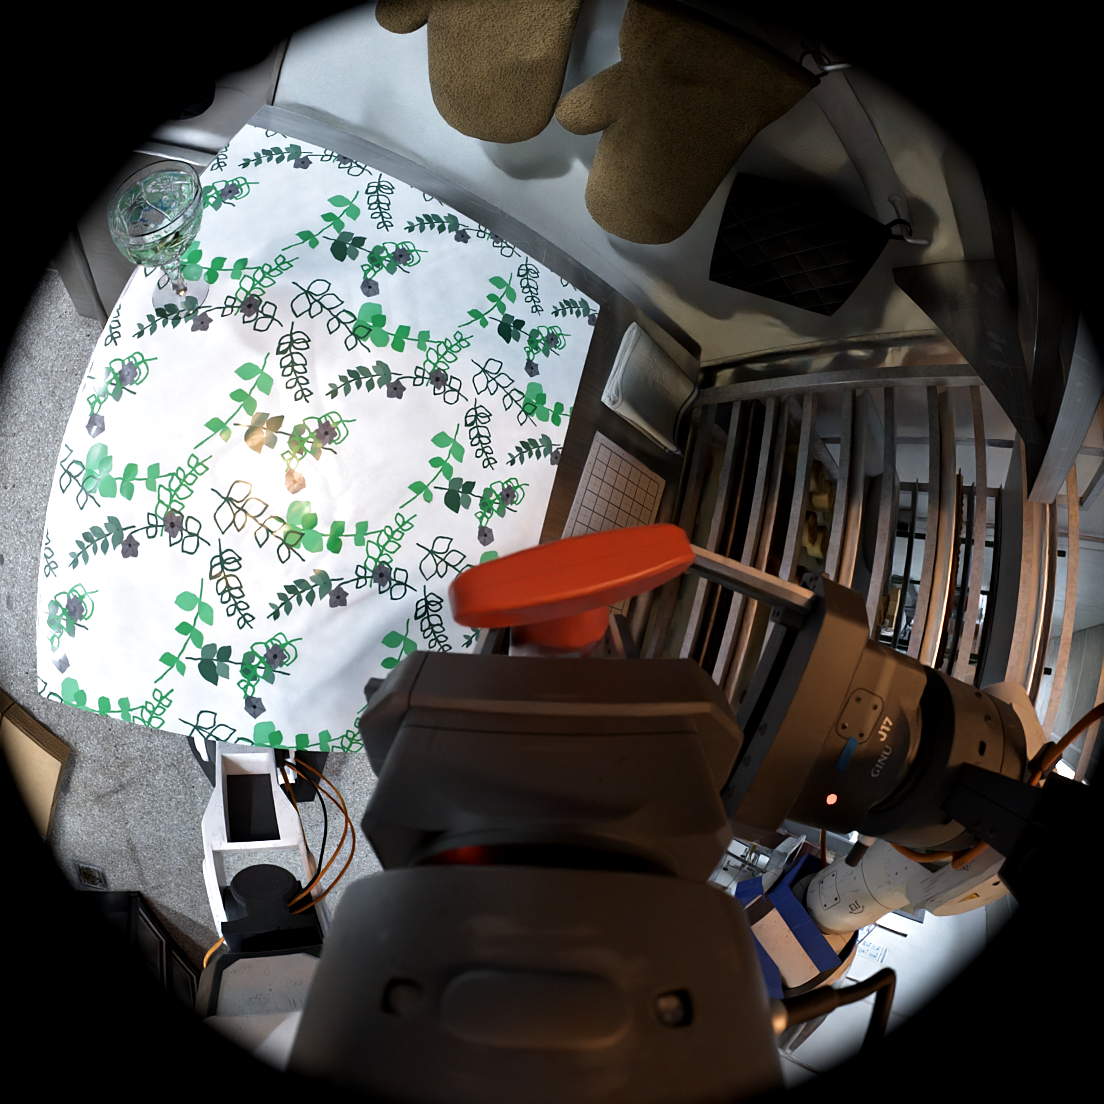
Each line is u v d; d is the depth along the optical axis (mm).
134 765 800
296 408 374
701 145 271
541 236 519
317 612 413
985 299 266
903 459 867
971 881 101
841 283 394
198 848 913
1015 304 275
